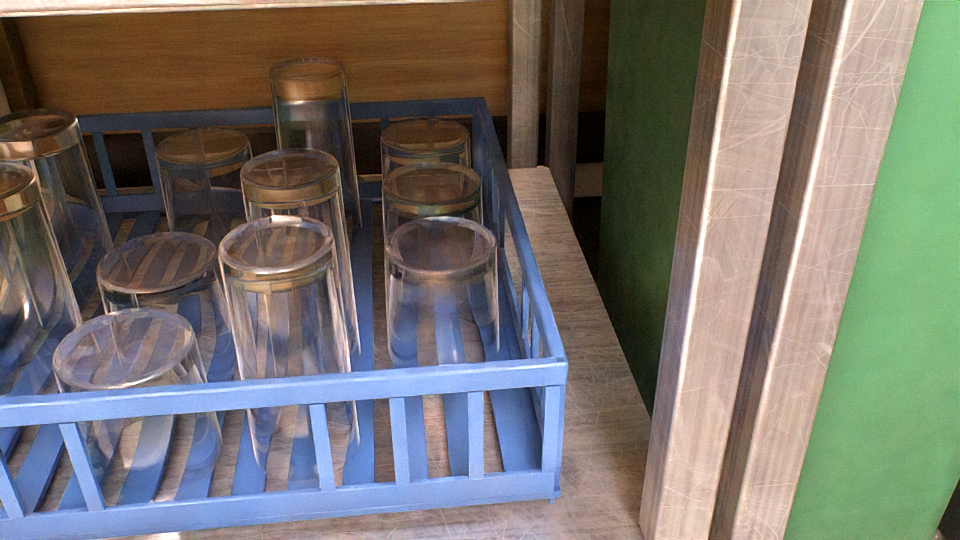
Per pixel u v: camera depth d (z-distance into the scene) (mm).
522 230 593
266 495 497
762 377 435
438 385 467
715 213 375
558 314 700
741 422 466
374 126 1077
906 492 551
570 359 651
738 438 472
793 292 403
